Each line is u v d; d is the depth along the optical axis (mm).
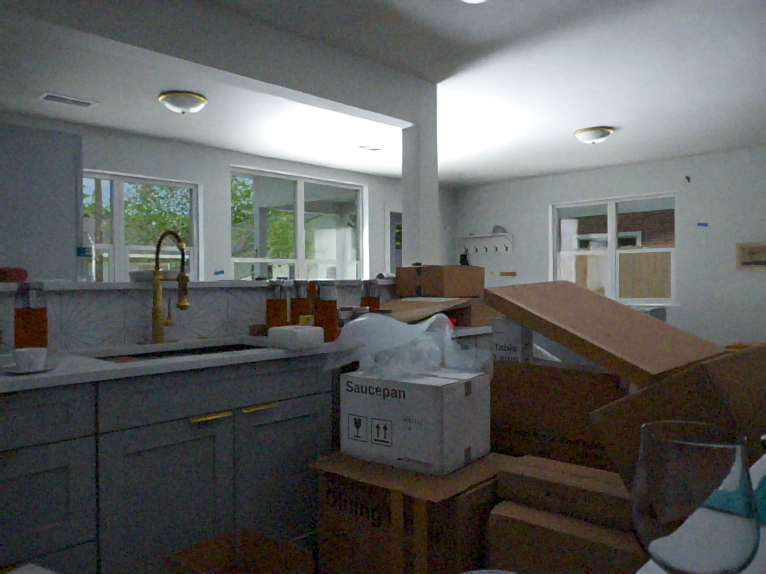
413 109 3756
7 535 1587
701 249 6276
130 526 1822
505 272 7925
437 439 1947
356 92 3402
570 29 3081
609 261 7057
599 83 3940
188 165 5559
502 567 1818
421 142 3812
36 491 1636
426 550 1748
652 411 1605
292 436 2263
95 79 3777
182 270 2328
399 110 3662
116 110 4463
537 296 2555
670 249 6586
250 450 2121
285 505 2239
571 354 6443
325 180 6885
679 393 1551
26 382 1588
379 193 7384
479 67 3623
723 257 6133
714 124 5025
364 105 3448
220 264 5800
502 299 2451
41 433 1639
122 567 1798
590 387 2240
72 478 1697
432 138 3891
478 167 6868
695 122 4955
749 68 3681
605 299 2700
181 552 1889
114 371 1753
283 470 2233
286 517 2243
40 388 1640
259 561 1979
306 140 5471
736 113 4693
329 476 2158
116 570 1785
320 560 2196
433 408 1956
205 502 2002
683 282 6403
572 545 1668
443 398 1941
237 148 5776
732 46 3328
